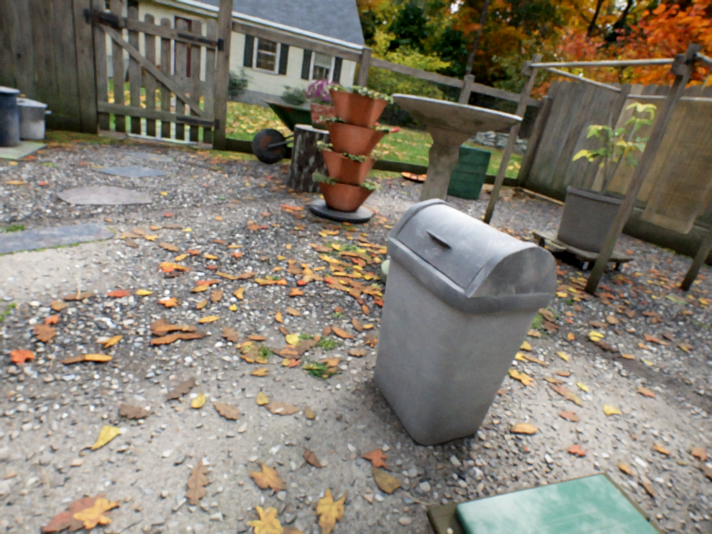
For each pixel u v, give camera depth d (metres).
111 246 1.498
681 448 1.013
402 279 0.869
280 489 0.702
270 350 1.075
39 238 1.437
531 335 1.444
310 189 2.962
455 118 1.301
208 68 3.682
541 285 0.748
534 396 1.103
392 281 0.910
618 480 0.873
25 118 2.825
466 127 1.355
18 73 3.180
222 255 1.601
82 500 0.621
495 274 0.678
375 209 2.827
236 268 1.523
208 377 0.936
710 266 3.143
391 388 0.941
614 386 1.227
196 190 2.454
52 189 1.974
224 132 3.929
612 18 36.931
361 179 2.437
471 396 0.833
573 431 0.995
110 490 0.649
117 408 0.805
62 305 1.085
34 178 2.098
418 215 0.899
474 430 0.907
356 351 1.135
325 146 2.402
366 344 1.192
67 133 3.354
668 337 1.646
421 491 0.751
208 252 1.611
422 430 0.842
